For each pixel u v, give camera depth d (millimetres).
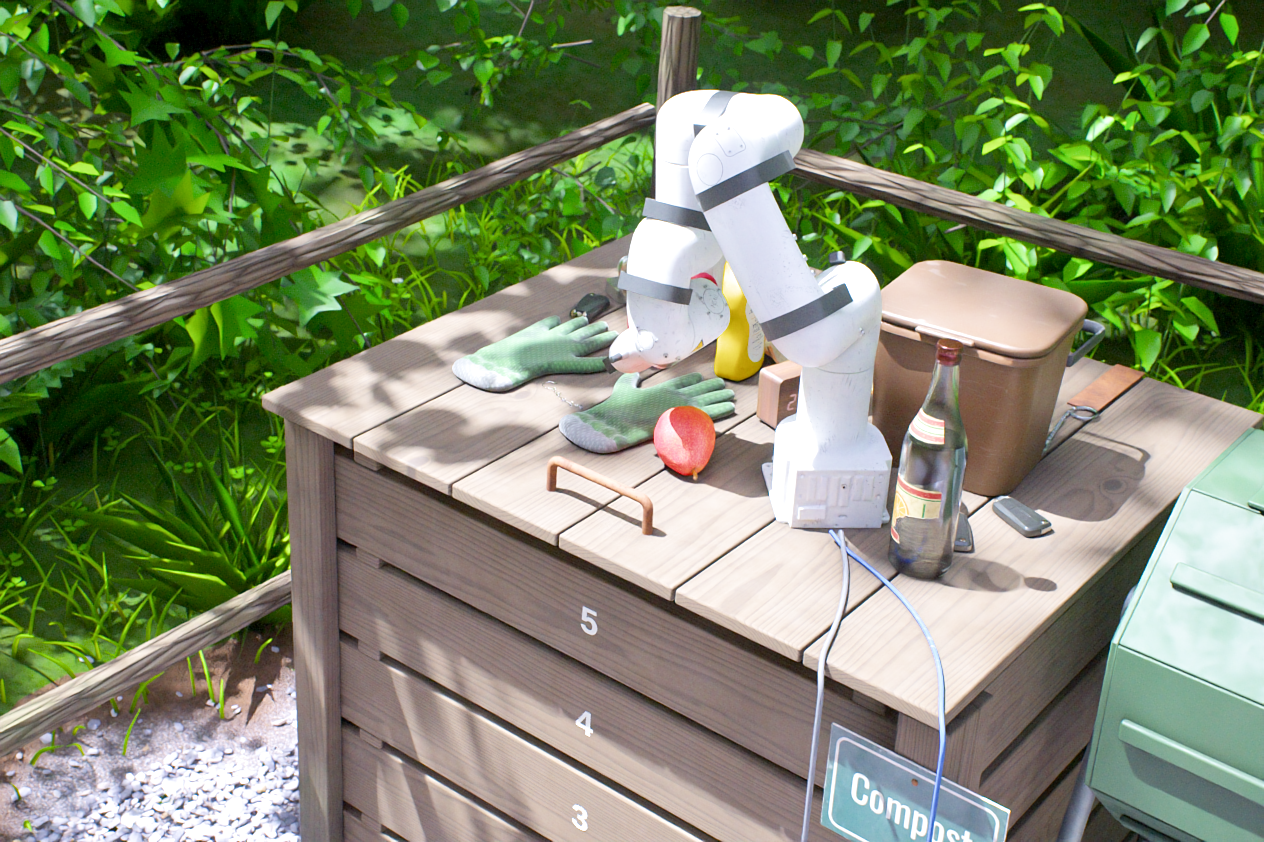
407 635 2292
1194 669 1765
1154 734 1806
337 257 3730
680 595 1864
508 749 2240
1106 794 1879
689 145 1929
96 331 2064
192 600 2982
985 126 3993
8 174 2789
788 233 1820
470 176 2526
